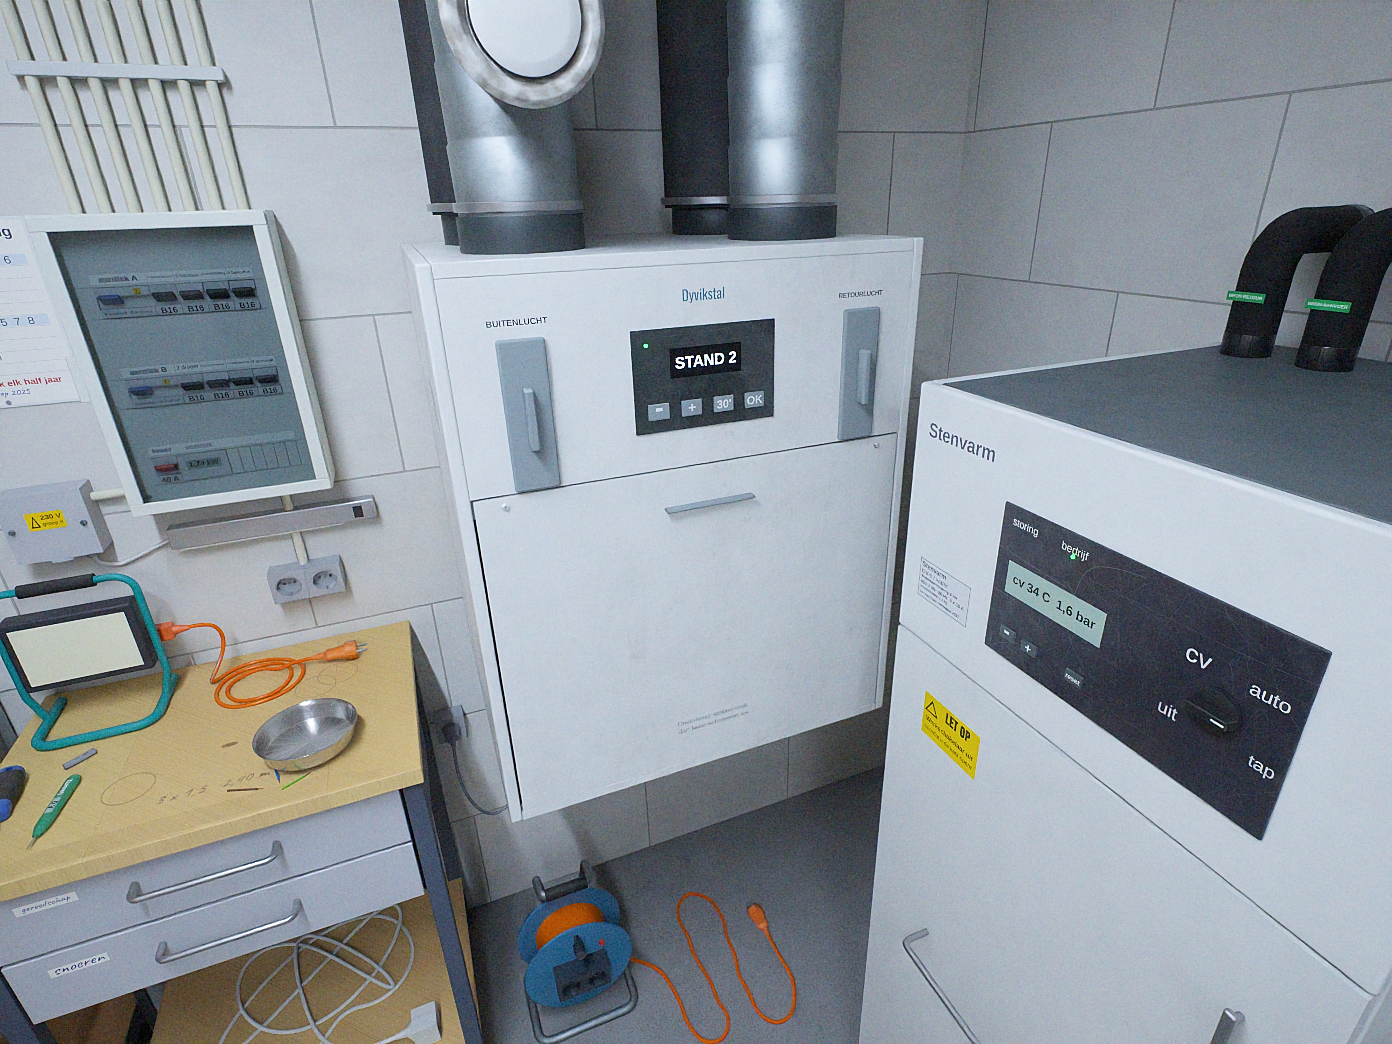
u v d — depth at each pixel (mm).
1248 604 597
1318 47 1022
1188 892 696
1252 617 592
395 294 1323
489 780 1782
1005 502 828
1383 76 964
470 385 892
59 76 1039
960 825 1016
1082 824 806
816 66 993
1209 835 666
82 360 1100
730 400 1028
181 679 1366
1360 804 546
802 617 1236
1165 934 729
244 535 1343
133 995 1592
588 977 1554
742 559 1144
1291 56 1053
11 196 1082
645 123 1382
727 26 1038
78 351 1094
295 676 1366
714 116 1199
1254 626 591
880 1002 1339
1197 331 1246
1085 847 808
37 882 974
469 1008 1388
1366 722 533
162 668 1290
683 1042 1590
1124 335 1372
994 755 923
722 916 1858
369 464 1411
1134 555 687
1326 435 693
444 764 1717
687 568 1110
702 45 1161
